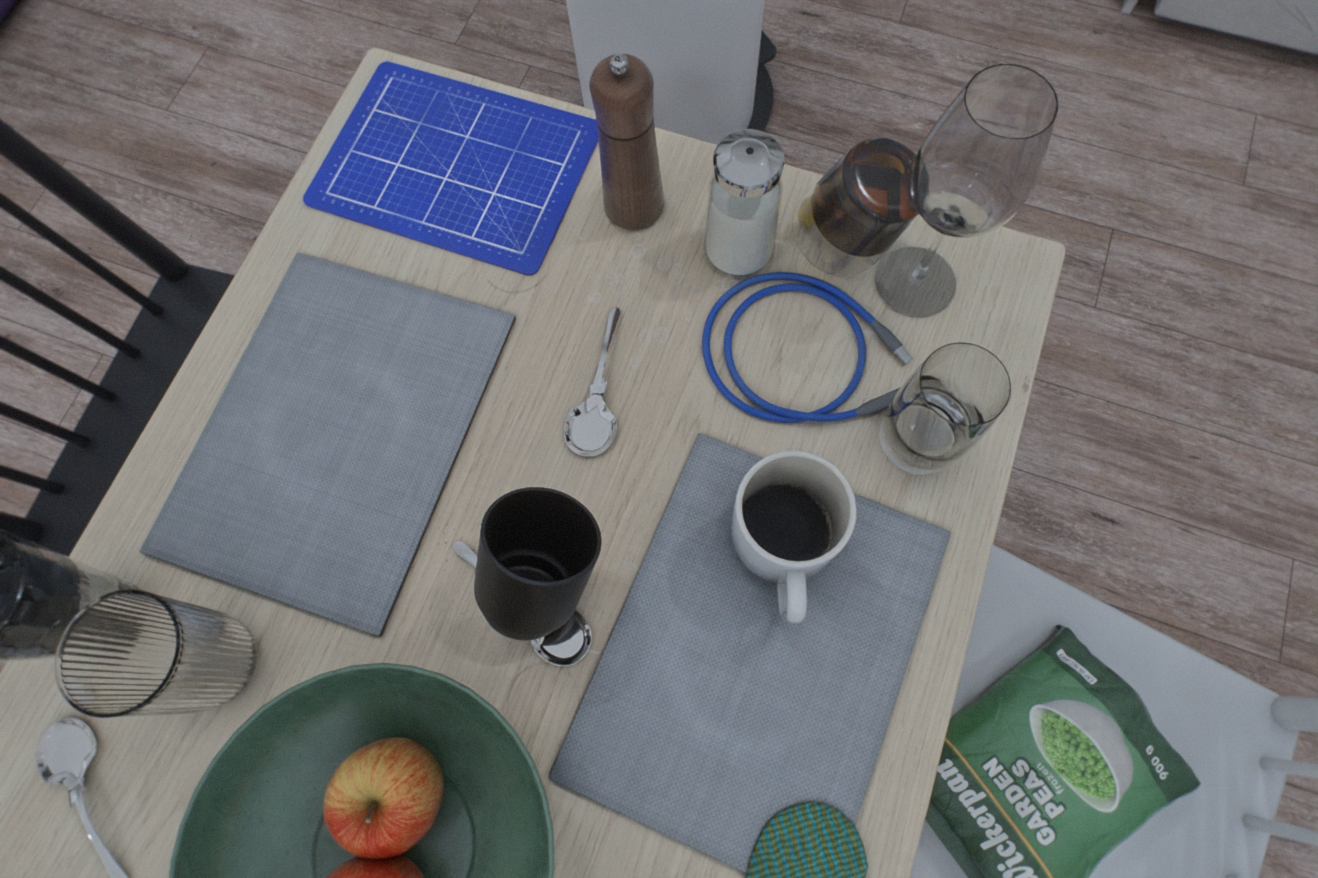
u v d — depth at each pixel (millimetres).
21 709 631
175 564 657
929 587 631
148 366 1037
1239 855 824
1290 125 1627
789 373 698
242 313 733
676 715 608
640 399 695
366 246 751
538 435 688
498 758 582
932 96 1677
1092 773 798
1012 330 704
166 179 1675
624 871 582
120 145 1706
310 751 591
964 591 635
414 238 749
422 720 597
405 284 730
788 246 737
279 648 639
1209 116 1640
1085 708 818
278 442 687
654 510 664
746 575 639
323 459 681
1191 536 1378
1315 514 1382
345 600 643
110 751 619
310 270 738
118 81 1759
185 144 1701
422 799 541
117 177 1680
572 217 754
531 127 783
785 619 569
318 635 641
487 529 577
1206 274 1530
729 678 615
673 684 615
